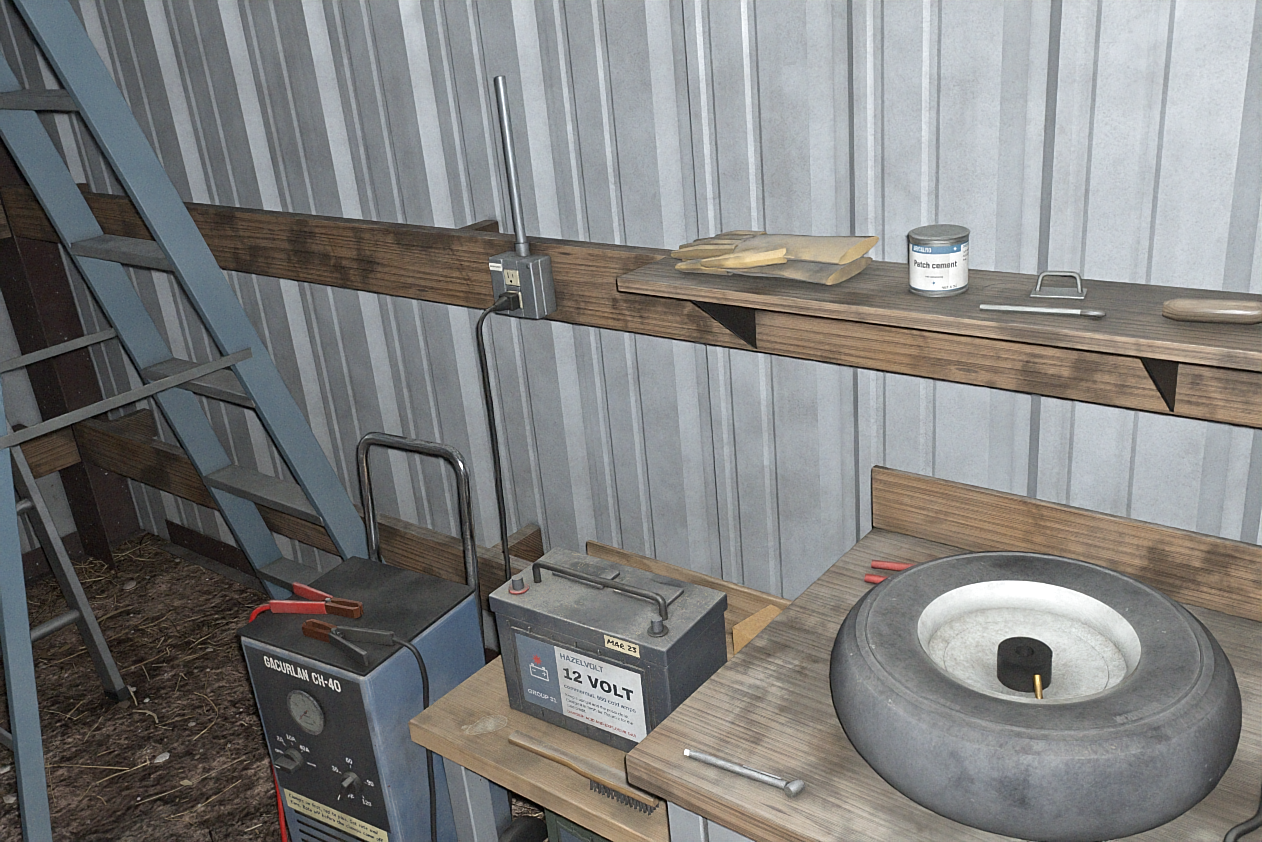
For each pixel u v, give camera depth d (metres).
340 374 2.839
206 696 2.933
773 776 1.207
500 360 2.449
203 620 3.293
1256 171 1.459
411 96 2.328
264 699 1.968
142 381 3.506
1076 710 1.092
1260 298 1.283
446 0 2.175
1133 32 1.468
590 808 1.610
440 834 2.001
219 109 2.762
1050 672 1.215
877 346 1.630
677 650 1.602
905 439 1.892
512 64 2.130
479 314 2.438
